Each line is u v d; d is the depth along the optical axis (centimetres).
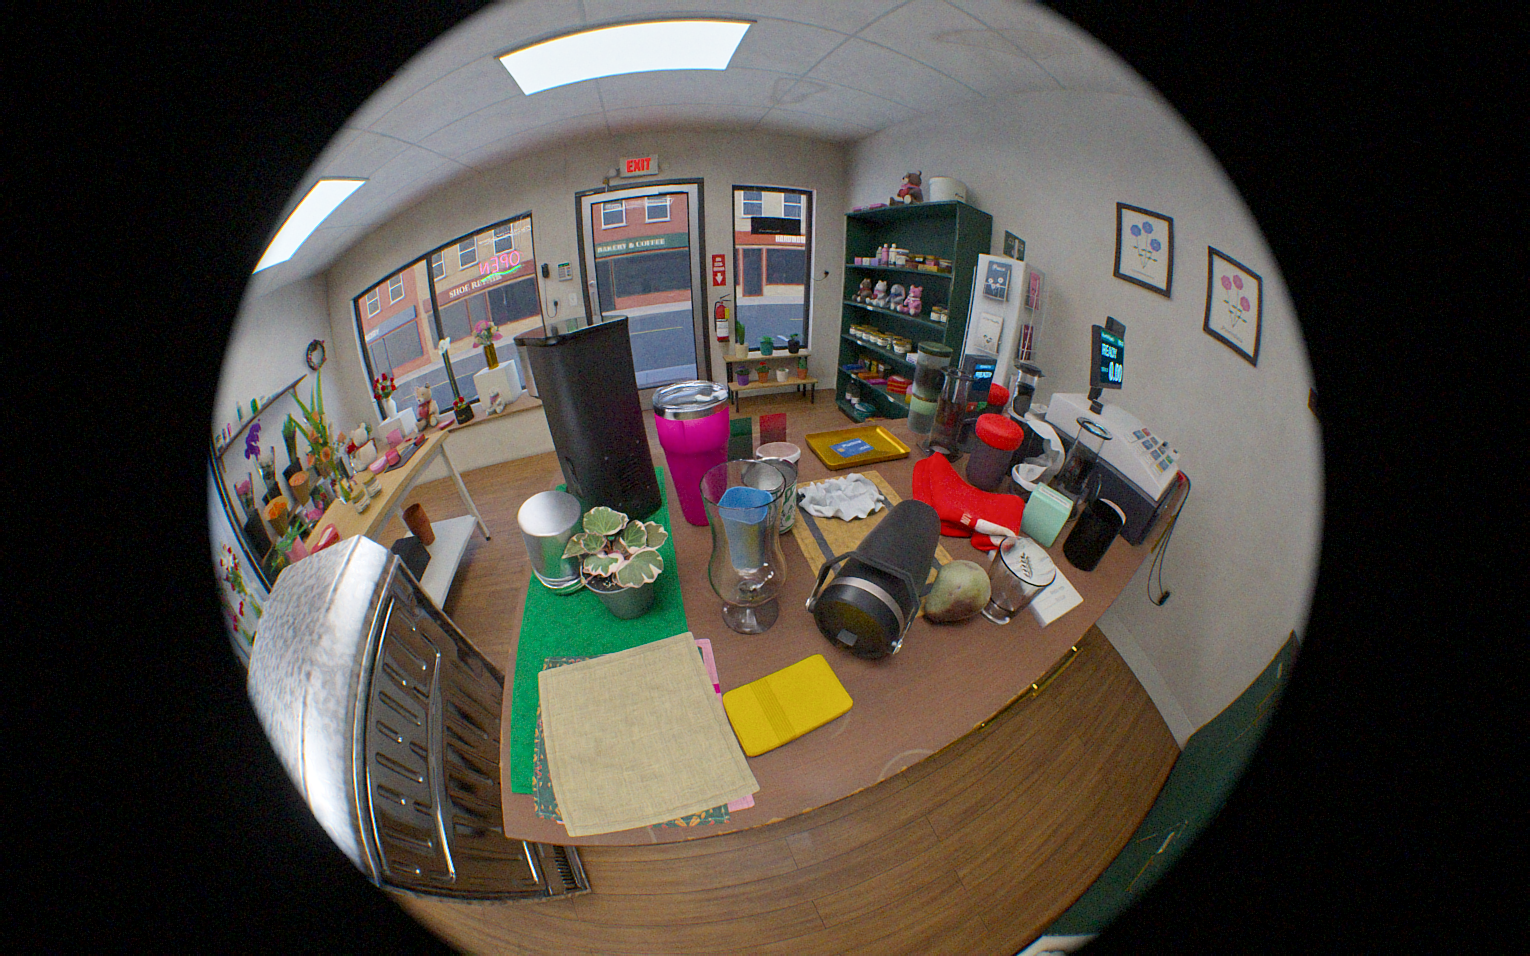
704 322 290.5
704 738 26.5
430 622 52.4
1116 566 40.2
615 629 36.4
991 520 49.0
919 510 40.9
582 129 135.0
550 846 45.0
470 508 155.1
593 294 239.9
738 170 214.8
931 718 27.6
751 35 58.8
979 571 34.0
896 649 29.0
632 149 176.9
